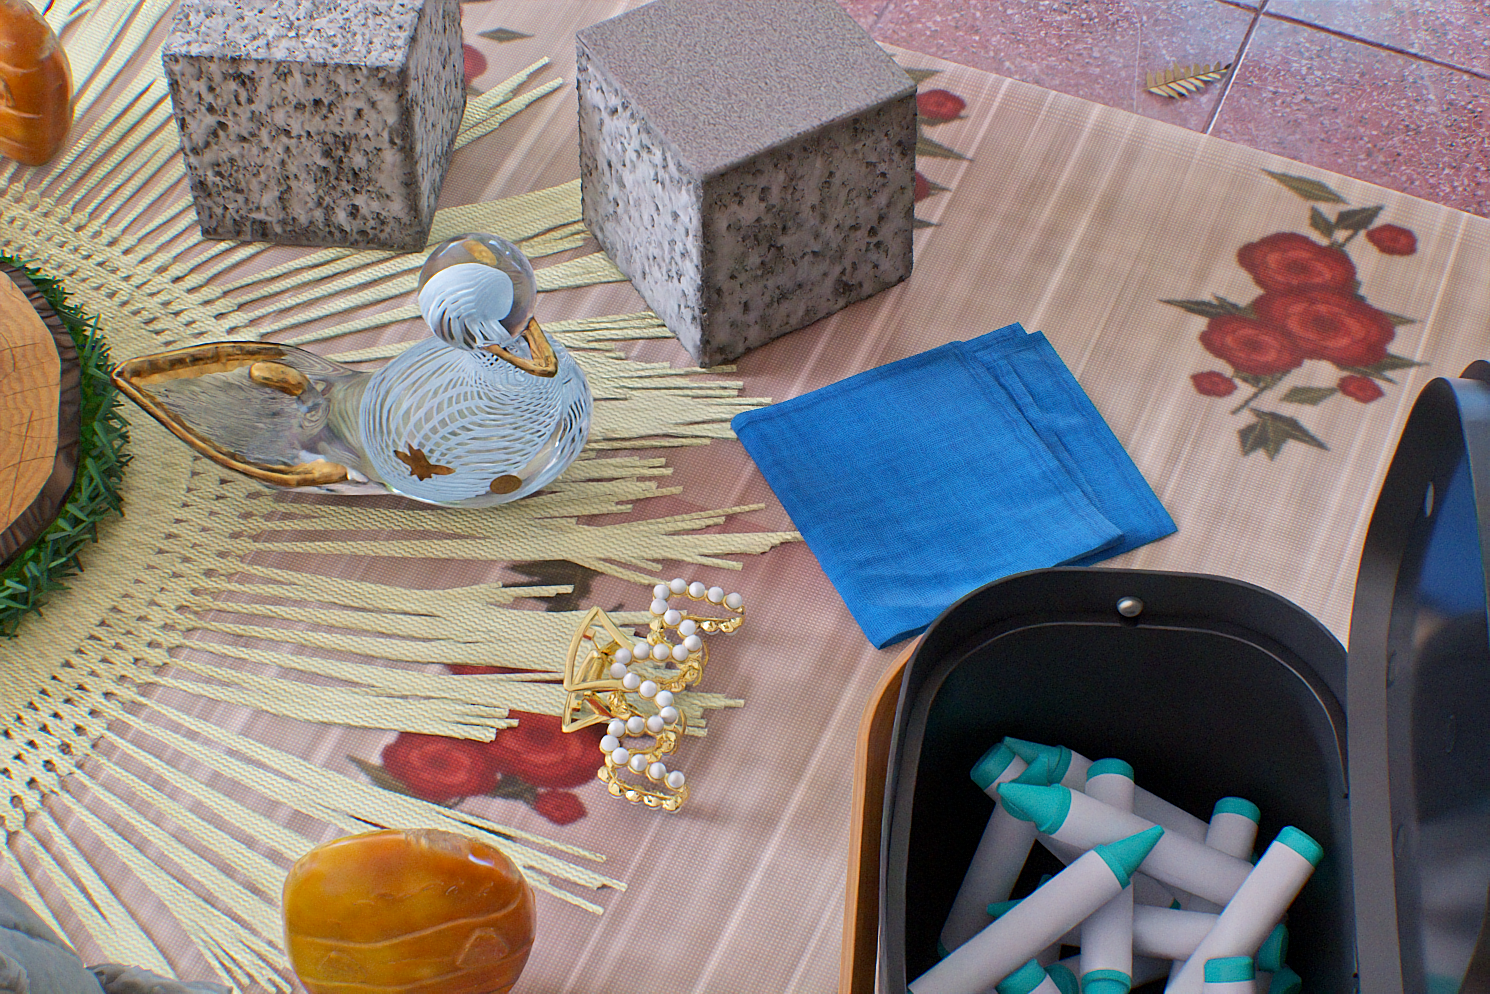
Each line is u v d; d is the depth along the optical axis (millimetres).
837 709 993
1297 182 1160
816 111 1040
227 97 1084
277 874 948
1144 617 859
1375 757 801
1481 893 682
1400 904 762
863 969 813
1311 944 873
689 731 986
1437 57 2366
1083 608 860
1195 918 860
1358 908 773
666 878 948
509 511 1052
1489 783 688
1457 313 1114
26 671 1004
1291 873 841
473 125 1194
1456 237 1139
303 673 1006
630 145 1066
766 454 1060
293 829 962
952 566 1029
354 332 1116
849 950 810
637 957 927
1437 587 765
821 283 1096
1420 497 794
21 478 1026
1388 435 1073
